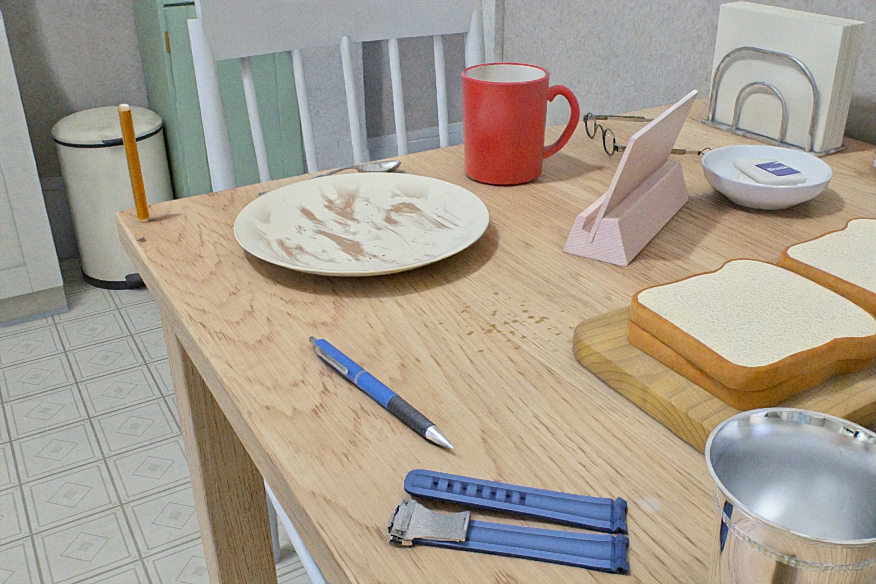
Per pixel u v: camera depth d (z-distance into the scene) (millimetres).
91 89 2298
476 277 623
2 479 1575
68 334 2046
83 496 1532
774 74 872
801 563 290
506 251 663
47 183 2323
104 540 1434
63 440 1679
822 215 720
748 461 344
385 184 754
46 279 2026
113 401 1796
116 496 1532
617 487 419
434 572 371
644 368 481
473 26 1166
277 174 2327
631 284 611
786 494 351
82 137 2065
